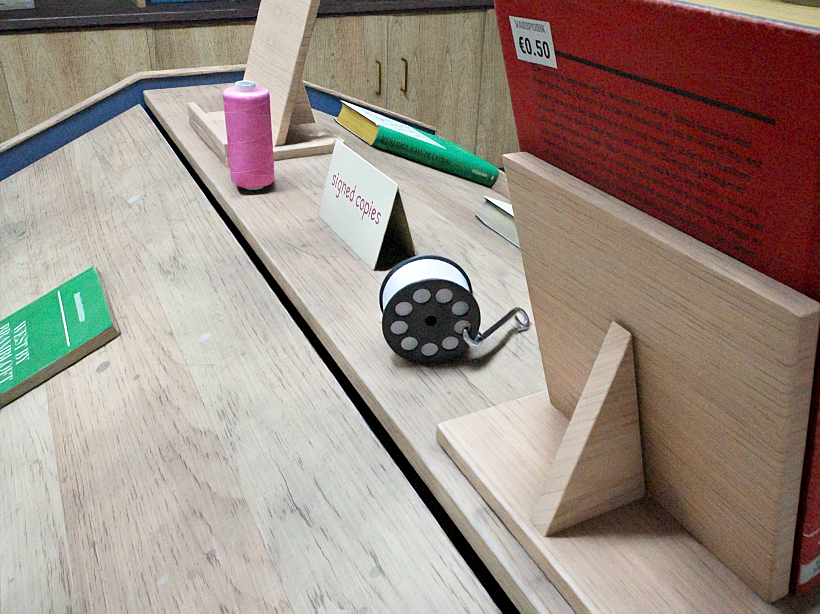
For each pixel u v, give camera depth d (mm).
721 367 248
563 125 285
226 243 657
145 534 437
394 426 417
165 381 540
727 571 314
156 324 600
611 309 297
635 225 255
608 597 301
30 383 592
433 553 361
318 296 535
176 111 941
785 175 199
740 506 281
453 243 619
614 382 297
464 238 628
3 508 500
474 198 958
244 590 384
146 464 481
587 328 325
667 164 241
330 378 479
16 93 2380
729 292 225
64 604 419
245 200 689
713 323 240
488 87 3177
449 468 382
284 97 774
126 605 403
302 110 857
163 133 1070
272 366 509
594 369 304
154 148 888
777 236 213
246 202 685
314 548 387
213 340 556
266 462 445
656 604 298
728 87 202
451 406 427
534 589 318
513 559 331
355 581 364
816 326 212
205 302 598
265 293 577
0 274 779
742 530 289
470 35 3035
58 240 790
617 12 227
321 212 657
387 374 453
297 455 440
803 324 208
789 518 267
